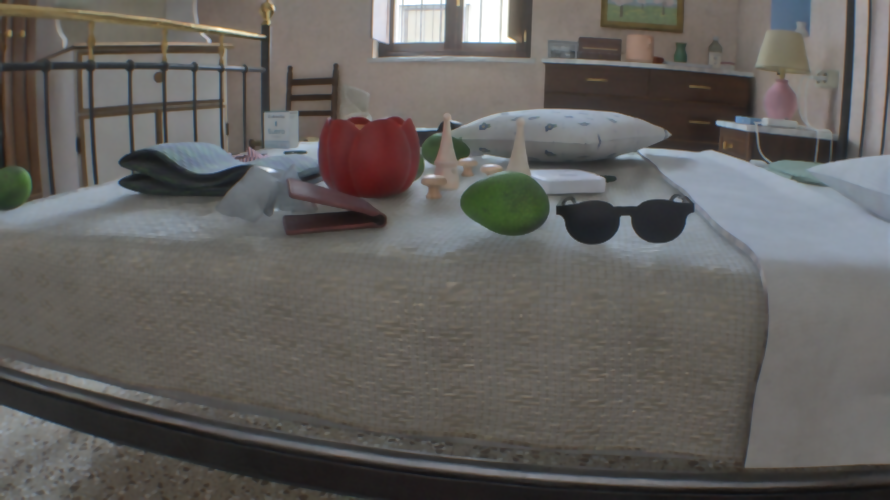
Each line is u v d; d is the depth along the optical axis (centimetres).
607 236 59.6
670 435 54.0
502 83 349.7
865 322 48.0
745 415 52.7
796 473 54.8
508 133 121.9
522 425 54.0
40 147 163.8
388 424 56.5
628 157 167.4
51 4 142.8
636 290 52.9
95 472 92.5
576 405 53.0
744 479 54.6
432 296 53.7
